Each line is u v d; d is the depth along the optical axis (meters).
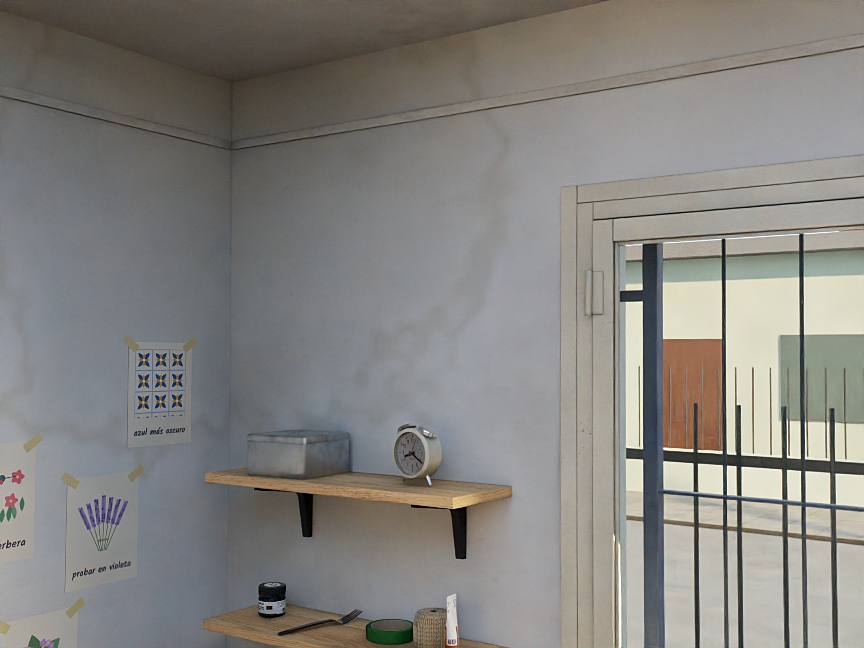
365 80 2.123
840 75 1.576
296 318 2.218
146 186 2.146
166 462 2.180
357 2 1.818
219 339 2.310
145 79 2.149
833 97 1.581
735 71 1.670
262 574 2.255
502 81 1.929
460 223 1.975
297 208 2.225
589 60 1.824
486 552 1.921
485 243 1.941
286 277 2.238
